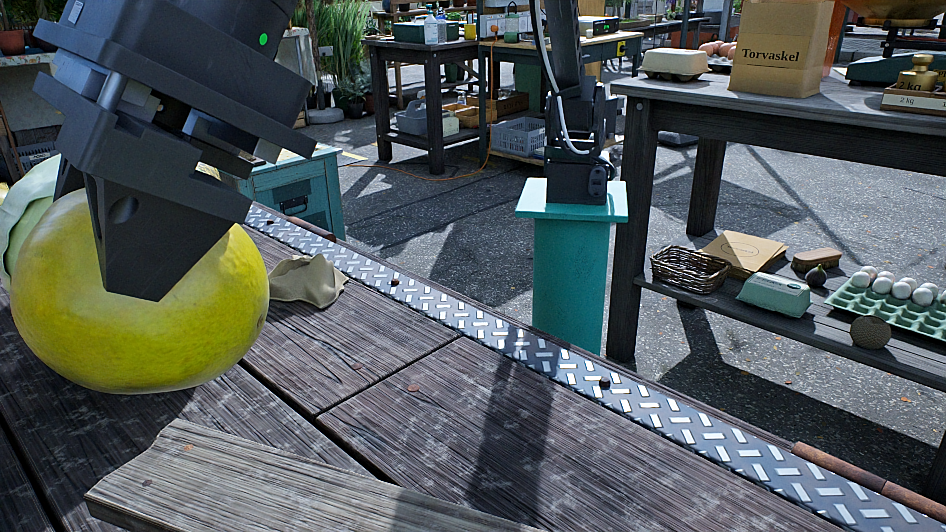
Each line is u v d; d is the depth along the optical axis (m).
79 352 0.209
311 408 0.494
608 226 1.052
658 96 1.559
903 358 1.436
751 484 0.412
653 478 0.419
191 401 0.508
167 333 0.211
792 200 3.257
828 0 1.392
